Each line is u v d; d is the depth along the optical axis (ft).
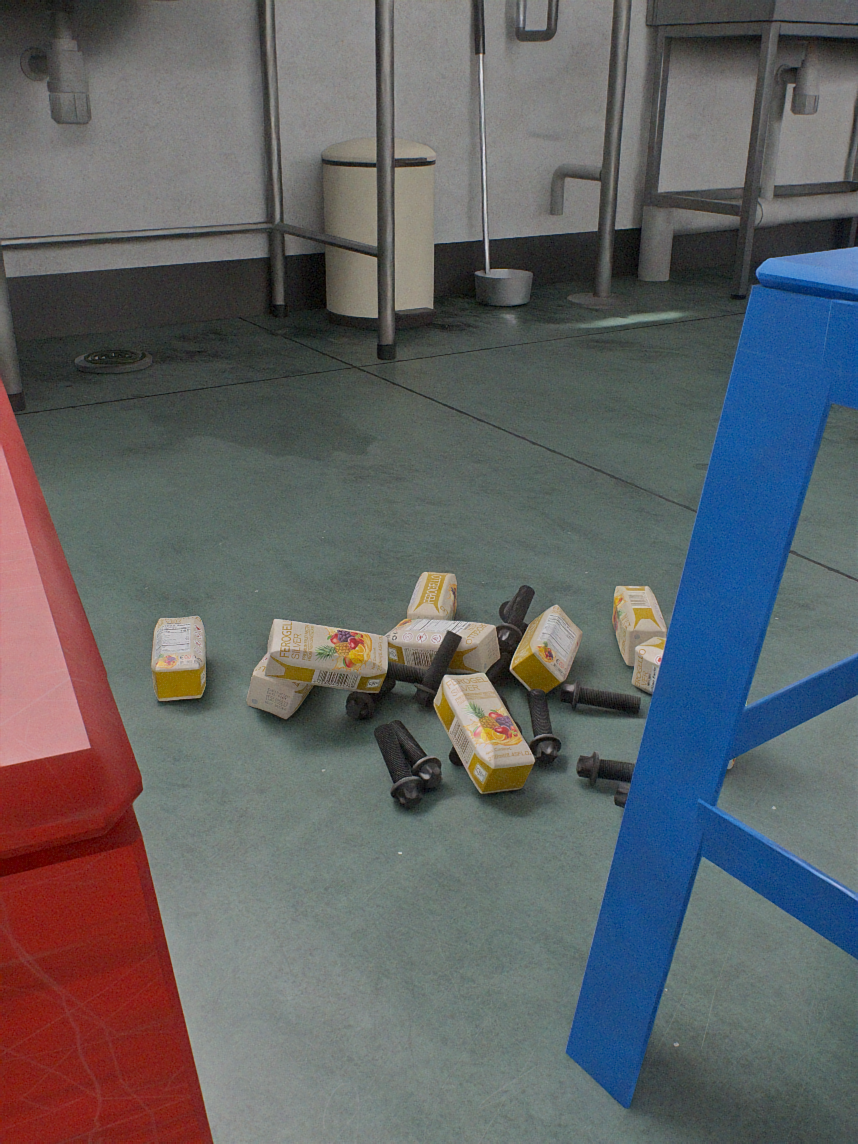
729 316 8.636
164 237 7.720
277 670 3.069
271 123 7.829
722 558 1.620
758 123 8.737
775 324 1.484
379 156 6.694
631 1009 1.942
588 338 7.852
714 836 1.722
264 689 3.143
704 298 9.324
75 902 0.401
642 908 1.877
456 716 2.908
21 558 0.549
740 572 1.598
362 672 3.083
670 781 1.777
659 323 8.359
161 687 3.222
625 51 8.304
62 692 0.431
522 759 2.815
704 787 1.721
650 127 9.695
